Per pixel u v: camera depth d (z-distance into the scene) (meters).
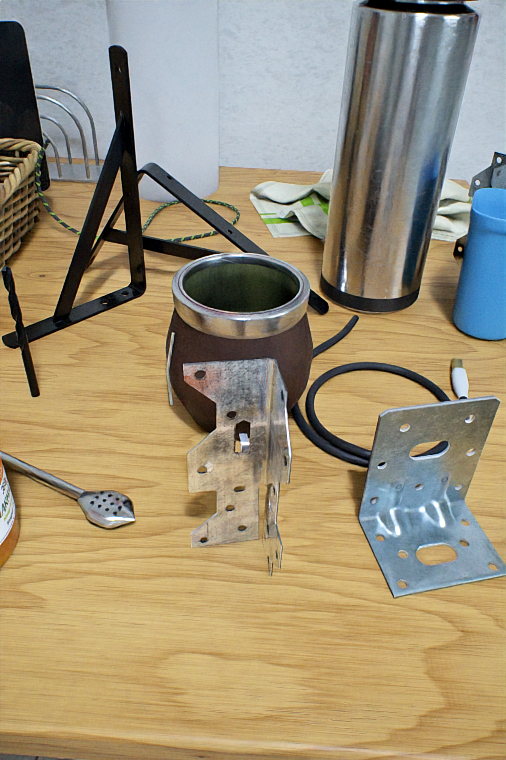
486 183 0.490
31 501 0.324
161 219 0.629
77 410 0.385
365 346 0.455
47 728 0.235
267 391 0.251
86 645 0.262
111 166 0.433
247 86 0.734
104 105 0.756
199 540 0.301
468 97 0.728
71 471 0.343
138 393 0.400
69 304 0.461
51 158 0.770
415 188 0.429
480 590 0.291
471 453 0.311
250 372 0.243
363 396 0.407
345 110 0.423
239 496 0.287
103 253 0.562
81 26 0.705
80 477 0.339
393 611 0.280
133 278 0.505
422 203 0.439
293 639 0.268
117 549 0.302
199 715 0.241
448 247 0.601
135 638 0.265
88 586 0.285
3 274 0.339
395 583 0.290
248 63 0.719
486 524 0.323
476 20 0.378
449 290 0.530
